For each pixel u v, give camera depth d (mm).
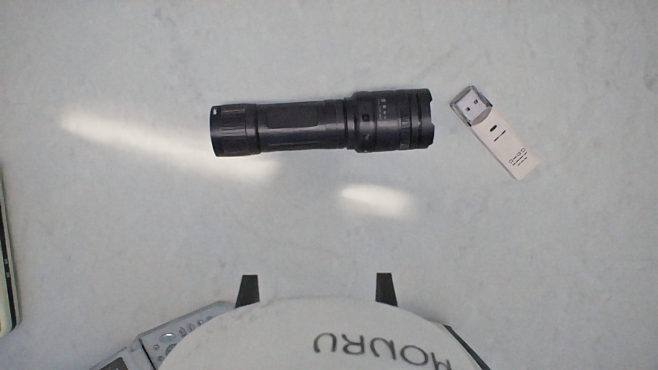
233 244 301
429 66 294
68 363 304
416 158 300
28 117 285
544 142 304
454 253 309
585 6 295
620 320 321
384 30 290
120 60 284
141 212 295
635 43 299
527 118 301
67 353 303
